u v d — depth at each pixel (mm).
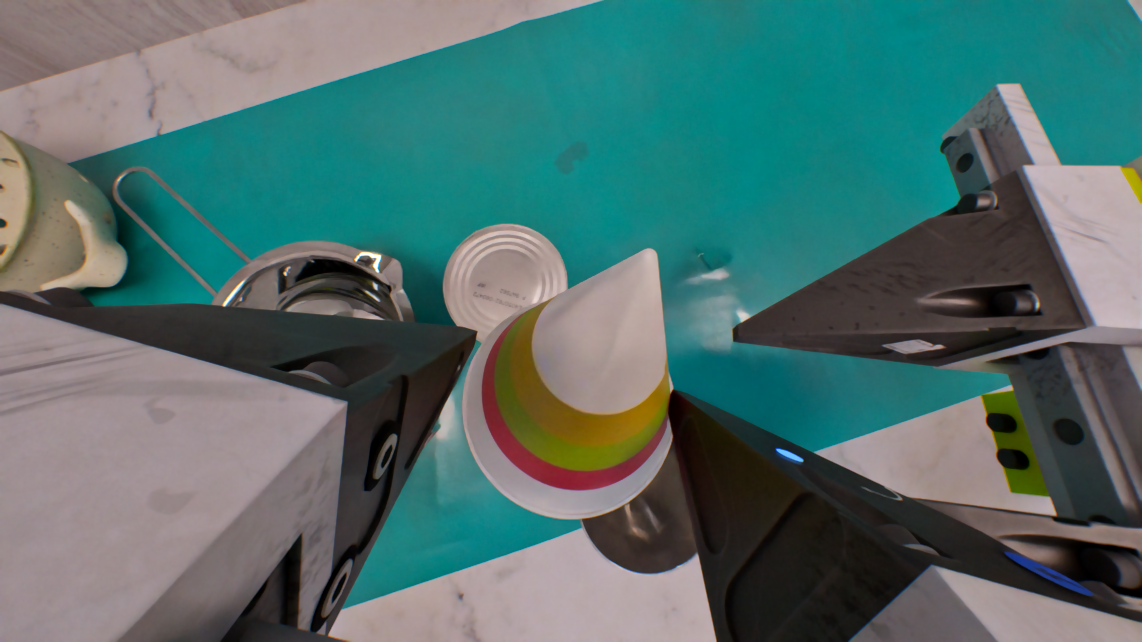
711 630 283
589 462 81
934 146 333
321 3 369
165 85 359
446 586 291
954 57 346
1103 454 78
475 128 345
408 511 299
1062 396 85
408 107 350
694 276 321
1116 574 62
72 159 350
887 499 56
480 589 290
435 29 362
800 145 336
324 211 336
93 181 345
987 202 91
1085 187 85
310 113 351
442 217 334
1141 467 76
